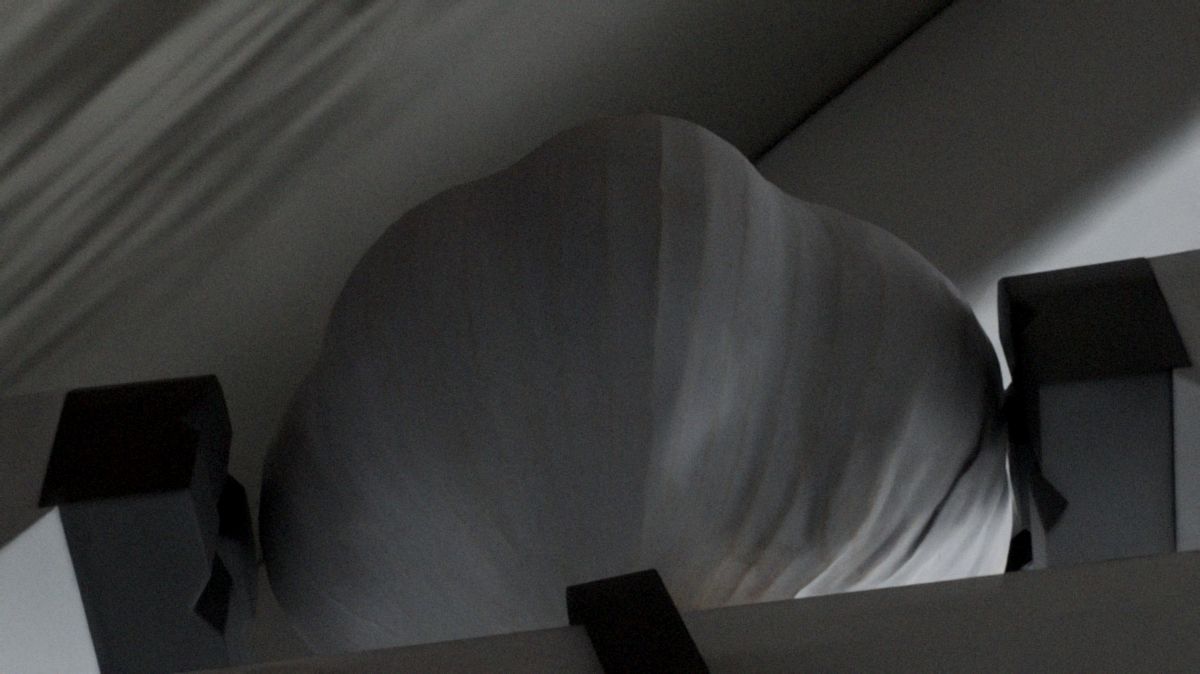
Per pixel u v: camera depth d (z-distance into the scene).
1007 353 0.185
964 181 0.298
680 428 0.172
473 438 0.172
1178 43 0.289
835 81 0.328
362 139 0.320
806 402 0.176
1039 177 0.290
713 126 0.328
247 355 0.332
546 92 0.321
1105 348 0.173
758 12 0.321
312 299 0.330
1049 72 0.300
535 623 0.172
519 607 0.173
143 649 0.177
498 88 0.320
